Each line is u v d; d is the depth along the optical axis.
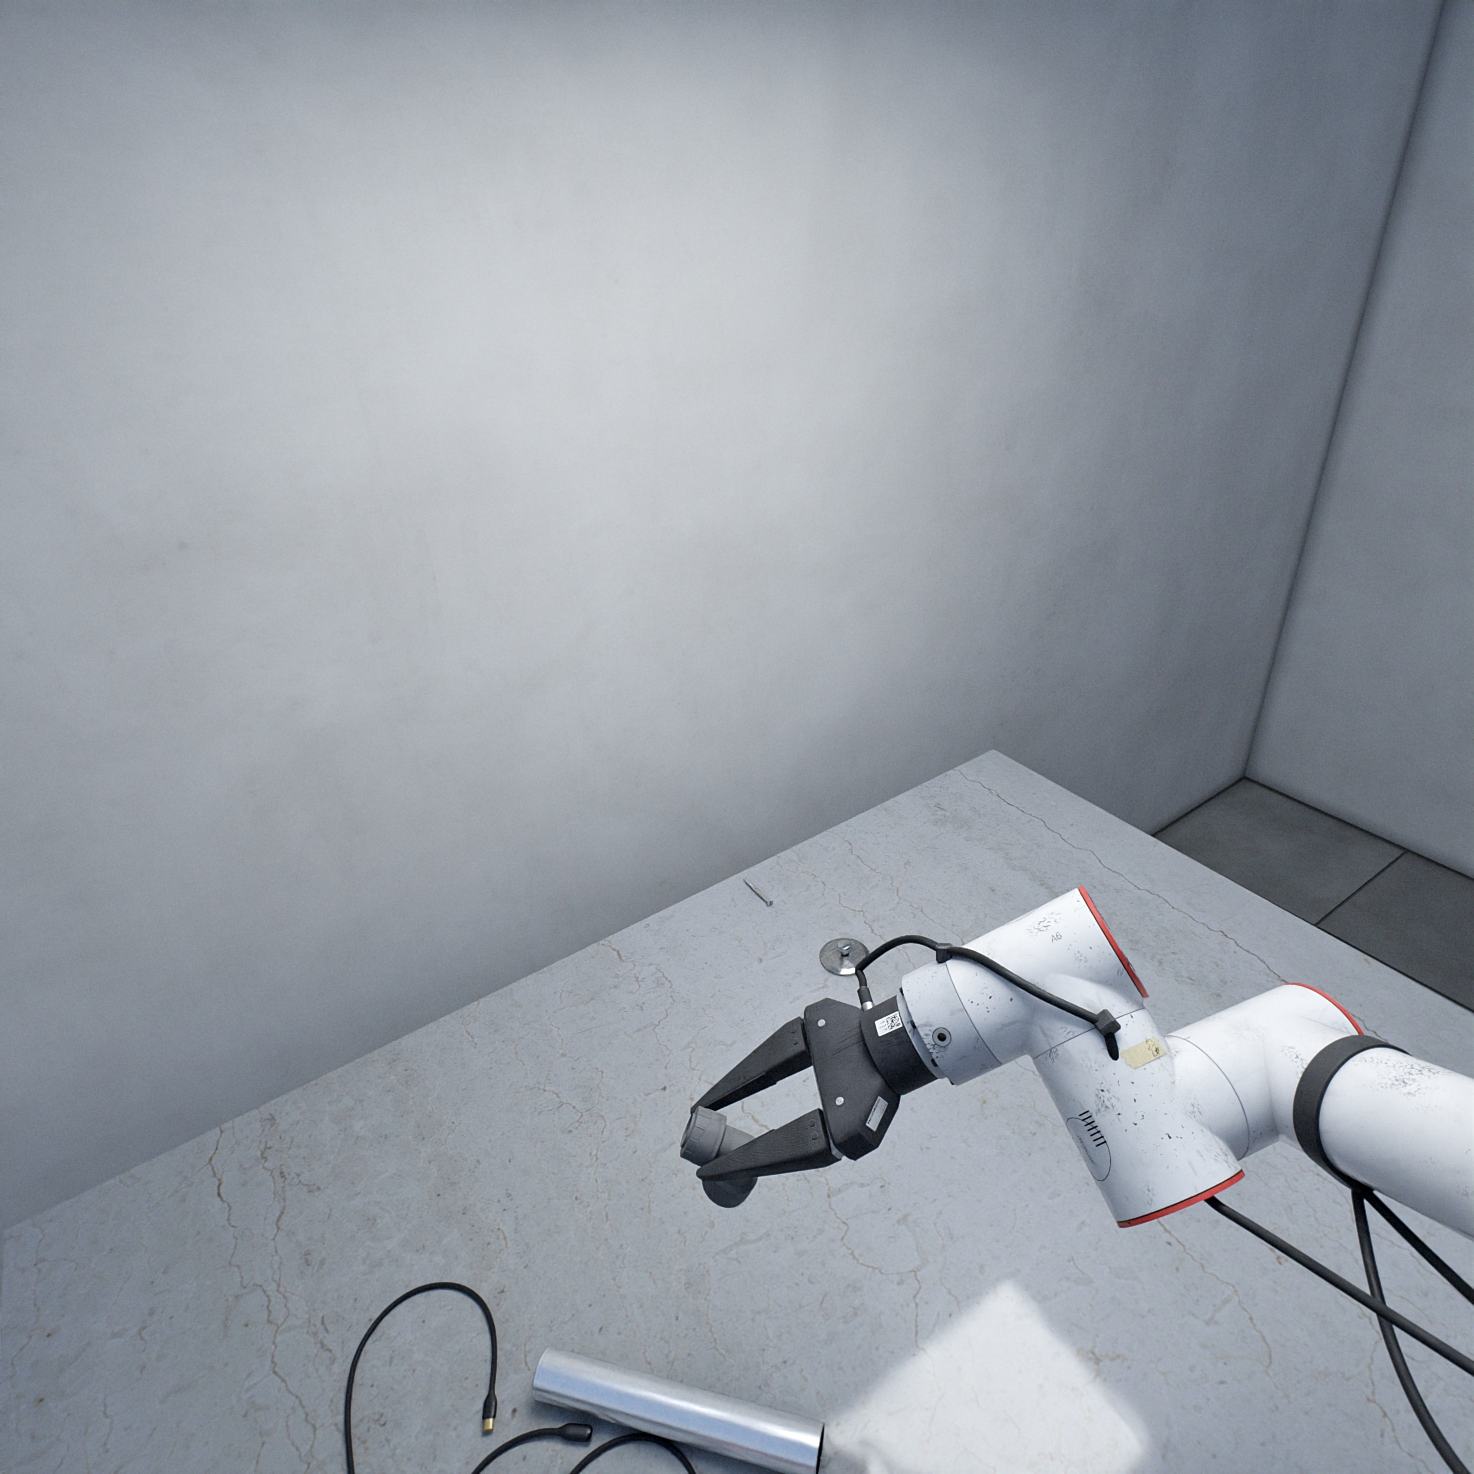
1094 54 1.397
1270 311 1.919
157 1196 1.026
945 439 1.540
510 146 1.001
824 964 1.241
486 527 1.155
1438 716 2.299
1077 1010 0.561
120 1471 0.804
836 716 1.660
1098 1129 0.548
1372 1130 0.491
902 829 1.483
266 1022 1.257
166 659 1.010
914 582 1.636
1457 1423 0.765
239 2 0.832
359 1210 0.995
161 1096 1.213
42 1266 0.967
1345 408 2.231
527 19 0.963
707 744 1.511
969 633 1.780
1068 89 1.396
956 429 1.545
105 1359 0.884
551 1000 1.229
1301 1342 0.824
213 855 1.125
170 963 1.148
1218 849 2.526
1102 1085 0.550
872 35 1.185
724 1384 0.828
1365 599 2.344
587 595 1.274
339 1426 0.822
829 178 1.230
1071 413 1.694
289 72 0.871
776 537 1.421
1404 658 2.317
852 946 1.262
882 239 1.315
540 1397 0.808
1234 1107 0.545
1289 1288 0.862
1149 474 1.907
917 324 1.411
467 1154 1.043
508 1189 1.003
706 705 1.476
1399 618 2.295
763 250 1.218
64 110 0.796
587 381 1.154
